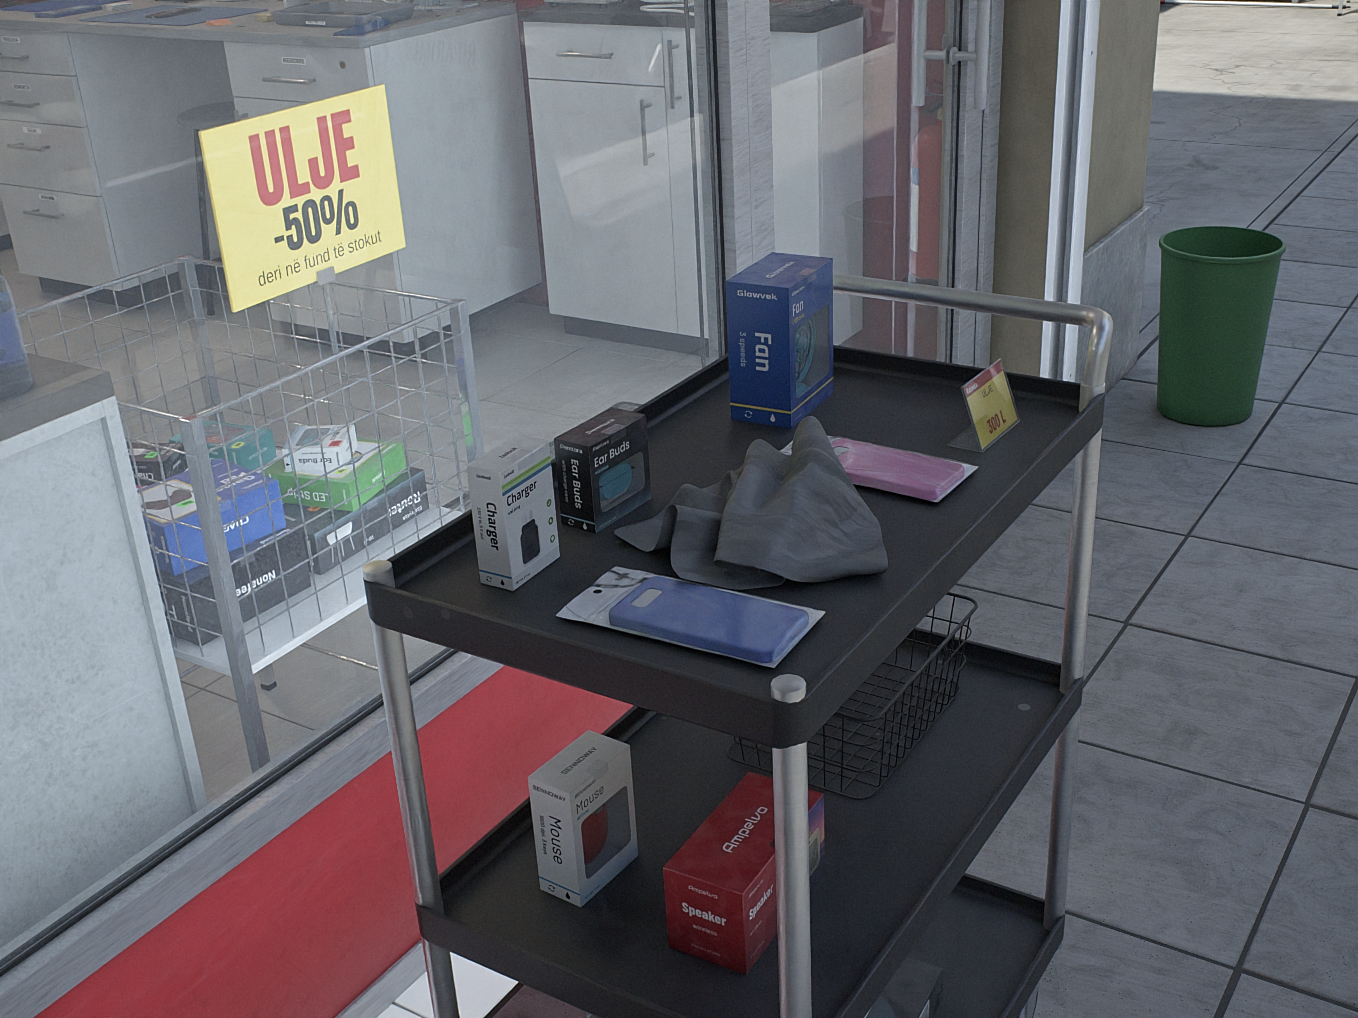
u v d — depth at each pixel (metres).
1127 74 3.506
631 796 1.448
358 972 1.938
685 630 1.175
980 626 2.811
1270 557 3.001
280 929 1.796
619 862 1.456
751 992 1.307
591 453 1.328
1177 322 3.526
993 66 3.126
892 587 1.243
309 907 1.833
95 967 1.559
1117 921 2.078
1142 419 3.660
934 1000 1.725
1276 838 2.221
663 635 1.183
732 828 1.368
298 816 1.776
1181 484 3.321
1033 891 2.142
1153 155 6.098
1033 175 3.220
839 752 1.622
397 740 1.317
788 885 1.126
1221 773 2.372
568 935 1.383
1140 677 2.631
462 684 1.996
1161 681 2.616
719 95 2.288
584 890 1.415
